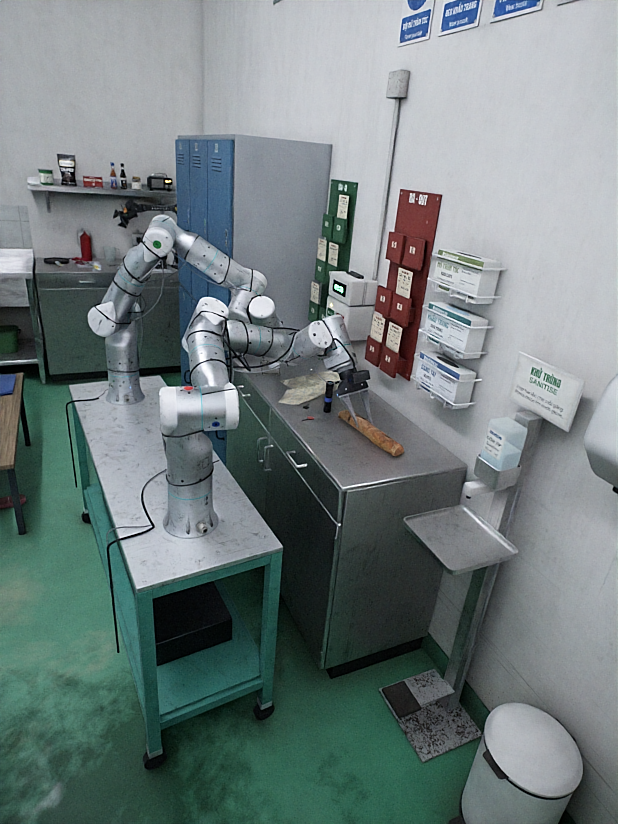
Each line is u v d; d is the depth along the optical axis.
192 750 1.684
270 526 2.238
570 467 1.390
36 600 2.178
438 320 1.699
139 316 2.168
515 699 1.673
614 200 1.203
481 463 1.440
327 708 1.852
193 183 2.851
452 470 1.727
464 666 1.787
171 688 1.633
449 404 1.691
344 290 2.147
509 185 1.475
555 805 1.333
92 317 2.013
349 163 2.254
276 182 2.335
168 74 4.060
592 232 1.261
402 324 1.922
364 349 2.305
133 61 3.937
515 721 1.448
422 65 1.757
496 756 1.378
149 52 3.954
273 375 2.329
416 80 1.793
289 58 2.684
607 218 1.223
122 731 1.720
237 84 3.439
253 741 1.726
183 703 1.592
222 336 1.569
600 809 1.418
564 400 1.326
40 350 3.995
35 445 3.274
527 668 1.611
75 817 1.490
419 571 1.883
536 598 1.547
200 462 1.413
